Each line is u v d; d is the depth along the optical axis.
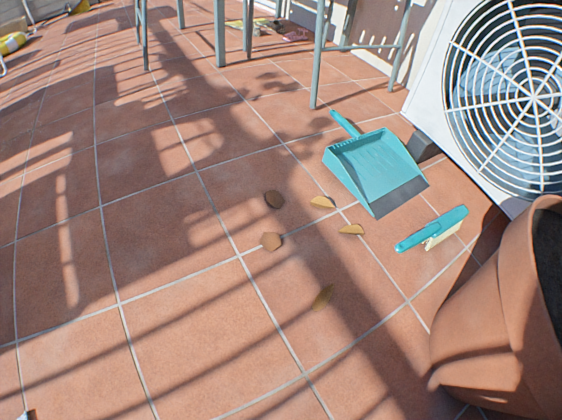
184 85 0.893
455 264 0.510
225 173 0.634
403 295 0.468
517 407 0.192
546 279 0.206
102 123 0.745
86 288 0.436
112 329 0.397
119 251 0.491
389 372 0.377
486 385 0.239
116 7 1.914
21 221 0.508
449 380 0.325
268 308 0.447
